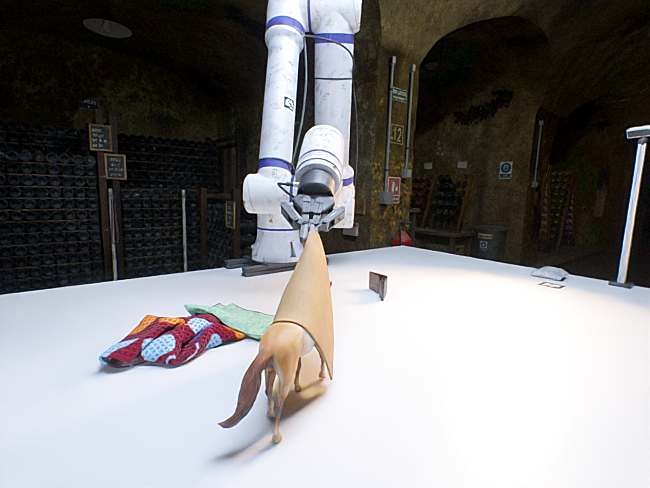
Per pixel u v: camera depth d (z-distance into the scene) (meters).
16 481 0.338
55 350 0.609
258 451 0.390
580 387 0.539
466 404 0.489
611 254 6.564
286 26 0.934
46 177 3.181
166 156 3.979
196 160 4.200
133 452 0.382
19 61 3.512
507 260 4.729
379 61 2.545
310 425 0.436
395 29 2.499
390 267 1.369
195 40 3.466
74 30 3.515
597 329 0.781
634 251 7.030
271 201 0.856
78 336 0.669
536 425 0.447
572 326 0.796
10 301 0.850
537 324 0.803
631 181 8.100
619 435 0.430
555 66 3.817
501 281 1.196
